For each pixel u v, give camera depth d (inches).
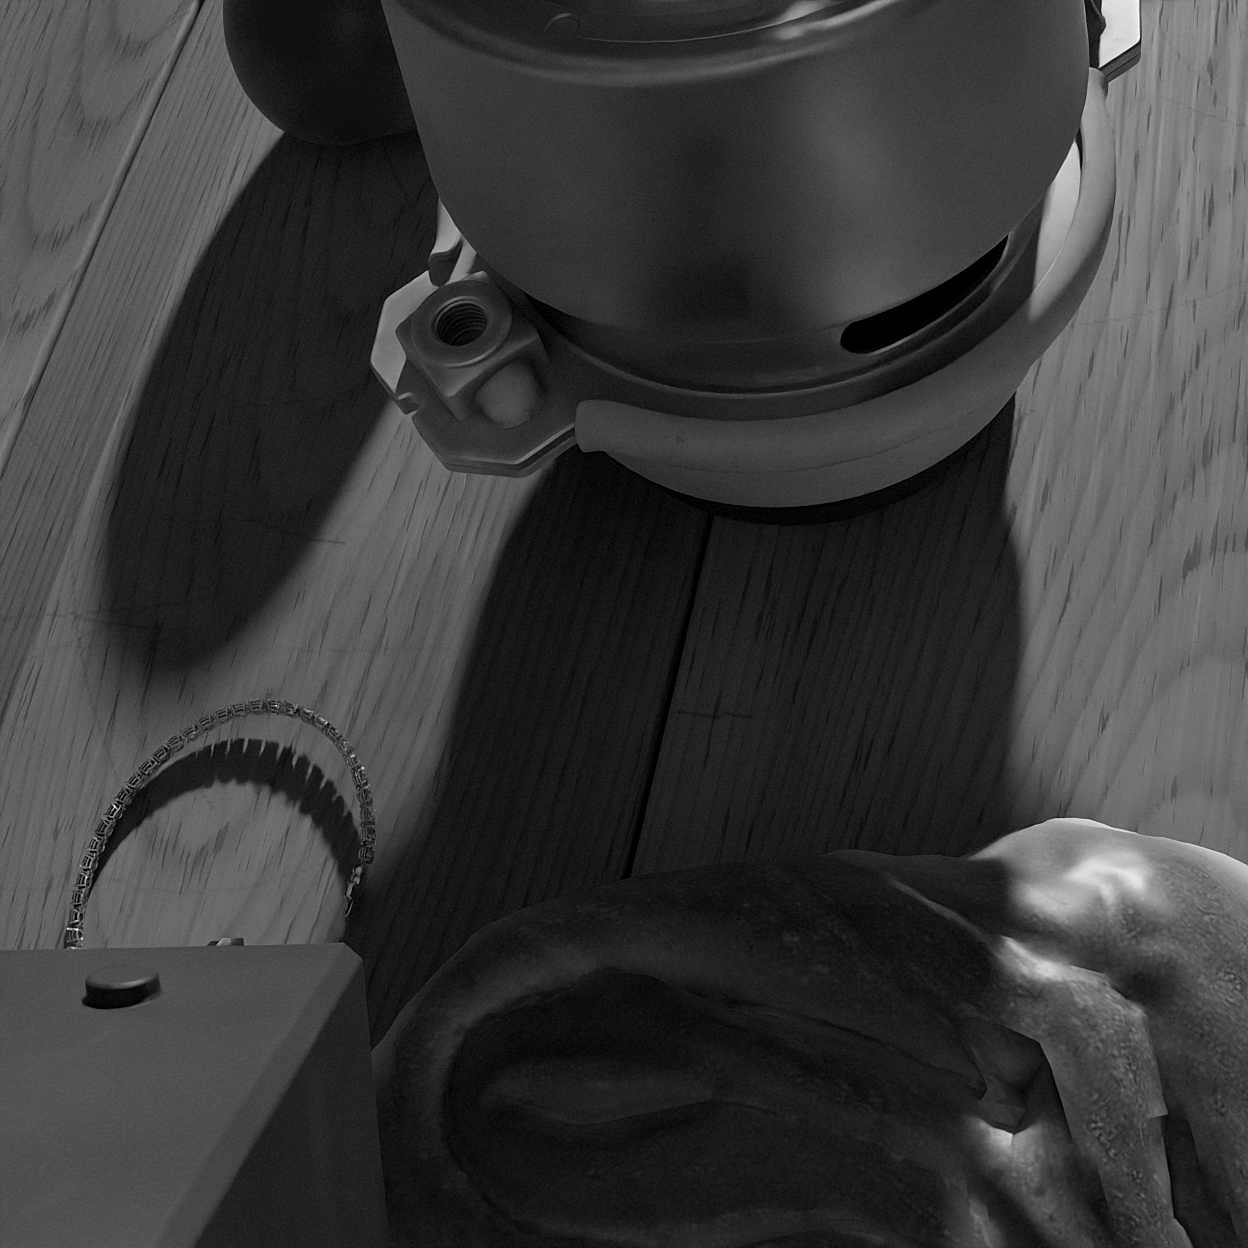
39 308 14.52
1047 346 9.91
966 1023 8.59
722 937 9.26
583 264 9.01
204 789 12.26
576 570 12.24
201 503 13.25
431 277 11.00
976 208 8.72
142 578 13.11
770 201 8.25
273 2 12.80
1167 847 9.18
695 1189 8.42
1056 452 11.72
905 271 8.84
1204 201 12.23
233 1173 4.14
